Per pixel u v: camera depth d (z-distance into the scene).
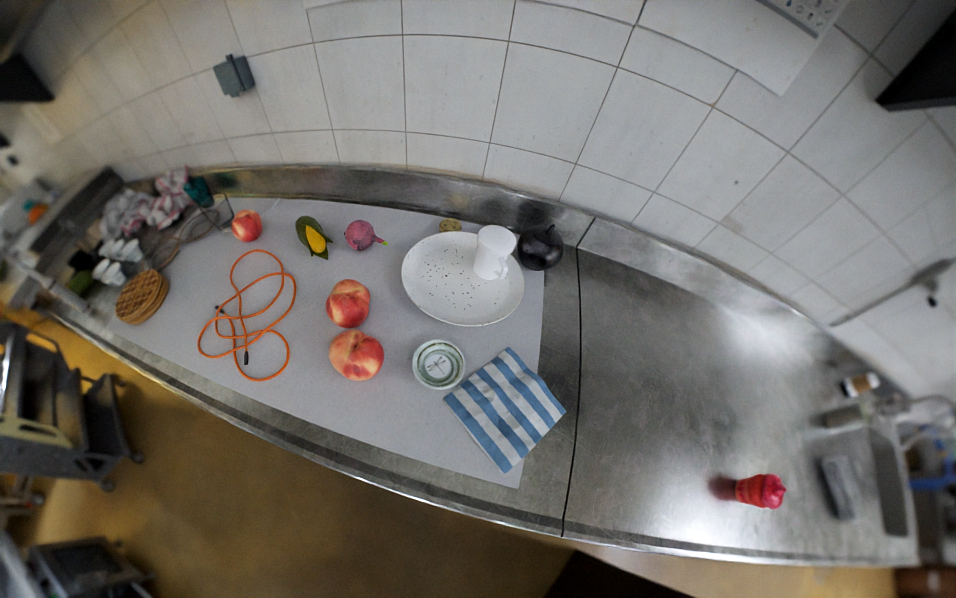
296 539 1.117
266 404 0.463
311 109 0.496
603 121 0.341
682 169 0.334
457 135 0.479
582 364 0.458
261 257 0.617
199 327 0.543
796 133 0.156
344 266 0.581
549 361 0.465
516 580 0.987
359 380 0.429
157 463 1.280
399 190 0.622
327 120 0.517
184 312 0.566
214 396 0.475
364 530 1.127
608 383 0.439
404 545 1.091
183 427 1.367
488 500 0.379
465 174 0.558
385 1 0.271
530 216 0.563
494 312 0.499
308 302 0.546
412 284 0.535
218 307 0.552
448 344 0.464
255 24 0.320
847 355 0.315
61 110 0.480
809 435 0.324
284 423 0.447
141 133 0.599
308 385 0.470
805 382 0.379
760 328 0.460
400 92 0.424
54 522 1.093
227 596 0.994
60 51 0.288
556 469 0.389
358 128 0.522
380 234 0.618
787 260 0.319
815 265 0.275
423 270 0.552
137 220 0.747
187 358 0.511
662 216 0.436
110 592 0.724
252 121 0.544
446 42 0.317
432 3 0.262
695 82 0.207
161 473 1.256
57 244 0.654
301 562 1.072
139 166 0.748
